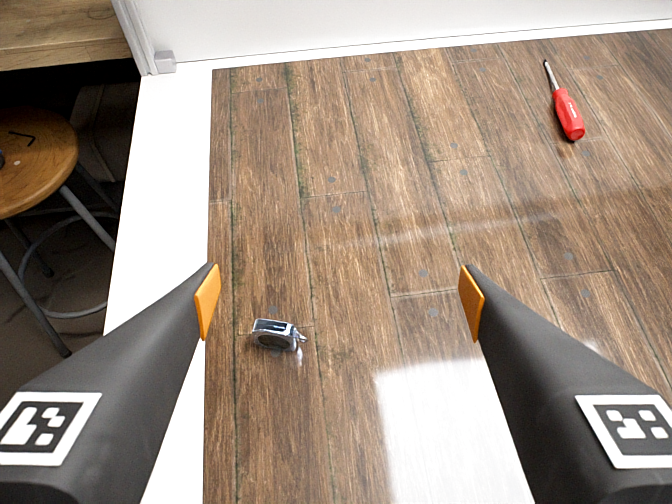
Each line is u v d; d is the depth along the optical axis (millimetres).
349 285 609
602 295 595
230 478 491
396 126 762
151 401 105
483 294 139
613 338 564
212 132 763
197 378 549
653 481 76
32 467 77
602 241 638
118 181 1656
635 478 76
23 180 1070
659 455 80
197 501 480
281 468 495
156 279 620
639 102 784
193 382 546
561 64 840
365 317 585
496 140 742
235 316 589
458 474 489
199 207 682
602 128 752
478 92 803
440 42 880
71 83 1752
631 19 904
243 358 560
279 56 866
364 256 632
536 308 587
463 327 576
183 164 728
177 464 499
